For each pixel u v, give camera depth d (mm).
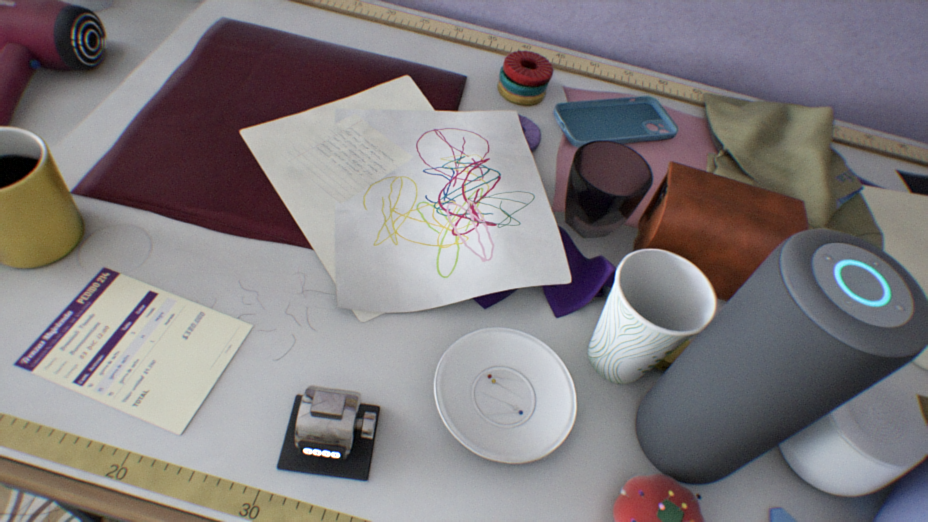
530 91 727
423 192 616
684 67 847
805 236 338
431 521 428
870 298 313
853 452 427
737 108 779
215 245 550
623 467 474
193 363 475
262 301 521
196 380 467
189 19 762
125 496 410
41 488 409
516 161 632
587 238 622
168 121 635
